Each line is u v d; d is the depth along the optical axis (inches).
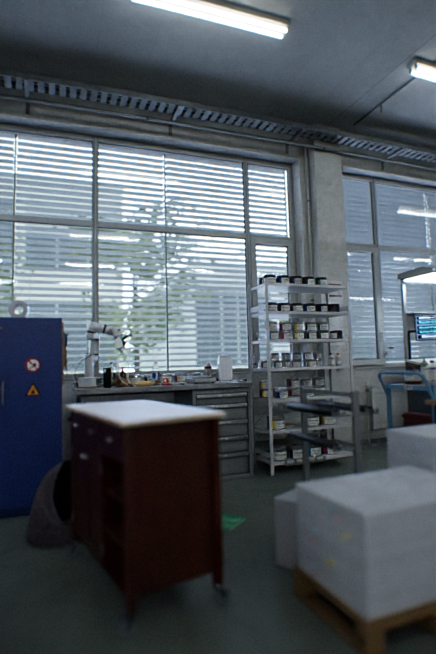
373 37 160.43
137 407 93.92
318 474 167.59
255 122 200.08
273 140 207.98
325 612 74.17
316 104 203.92
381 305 241.00
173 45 162.58
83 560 98.38
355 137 216.61
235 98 197.76
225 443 164.24
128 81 183.15
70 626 72.96
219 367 176.55
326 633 69.42
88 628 72.35
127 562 70.27
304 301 217.68
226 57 170.12
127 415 79.89
